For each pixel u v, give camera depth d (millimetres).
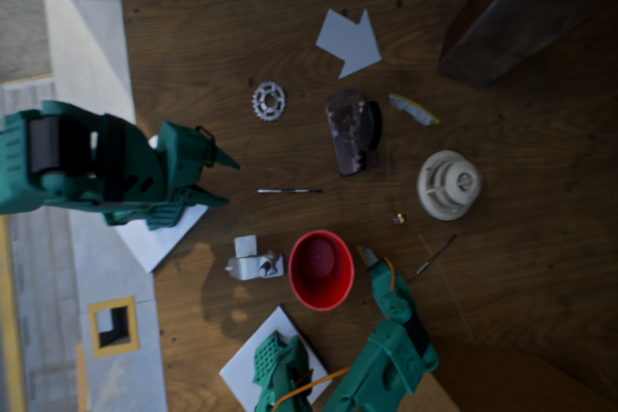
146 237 409
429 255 424
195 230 421
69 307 919
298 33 428
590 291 425
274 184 423
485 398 279
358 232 423
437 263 423
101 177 187
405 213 409
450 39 389
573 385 343
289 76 426
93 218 420
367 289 422
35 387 915
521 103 429
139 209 284
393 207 424
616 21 433
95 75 423
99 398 415
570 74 430
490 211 426
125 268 419
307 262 413
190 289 419
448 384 294
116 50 424
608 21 432
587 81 430
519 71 430
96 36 425
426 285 423
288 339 408
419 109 420
